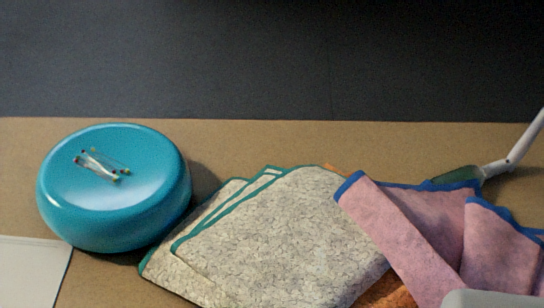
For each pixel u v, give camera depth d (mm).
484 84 1809
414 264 451
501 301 272
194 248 469
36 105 1716
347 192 480
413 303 469
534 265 496
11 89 1748
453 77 1822
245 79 1794
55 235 517
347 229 480
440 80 1813
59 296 486
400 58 1861
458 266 492
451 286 442
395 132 591
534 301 273
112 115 1703
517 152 550
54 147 523
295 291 450
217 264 461
